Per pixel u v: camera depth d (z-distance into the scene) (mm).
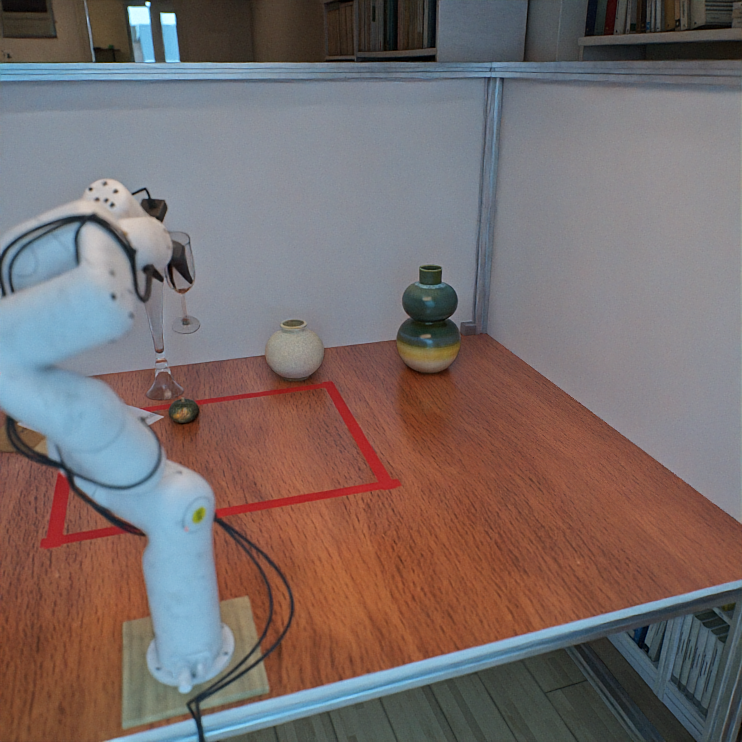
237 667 967
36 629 1109
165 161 1857
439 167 2095
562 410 1805
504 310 2183
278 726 1955
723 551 1283
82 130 1771
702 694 1871
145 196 1875
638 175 1516
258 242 2015
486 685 2082
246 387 1938
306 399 1868
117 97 1767
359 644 1079
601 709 2004
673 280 1454
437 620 1125
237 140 1892
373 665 1041
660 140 1439
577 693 2055
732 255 1298
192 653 991
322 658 1054
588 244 1721
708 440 1415
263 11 7014
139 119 1801
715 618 1852
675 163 1407
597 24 1905
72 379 768
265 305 2093
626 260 1590
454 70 1968
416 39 2172
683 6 1614
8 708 973
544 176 1871
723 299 1331
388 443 1650
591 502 1427
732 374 1333
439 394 1894
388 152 2030
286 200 1993
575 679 2102
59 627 1113
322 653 1063
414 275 2204
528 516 1383
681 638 1915
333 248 2090
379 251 2138
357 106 1954
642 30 1746
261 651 1067
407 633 1100
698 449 1446
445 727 1951
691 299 1411
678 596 1178
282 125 1913
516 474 1525
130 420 815
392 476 1518
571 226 1780
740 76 1183
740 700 1383
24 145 1744
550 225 1873
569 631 1142
